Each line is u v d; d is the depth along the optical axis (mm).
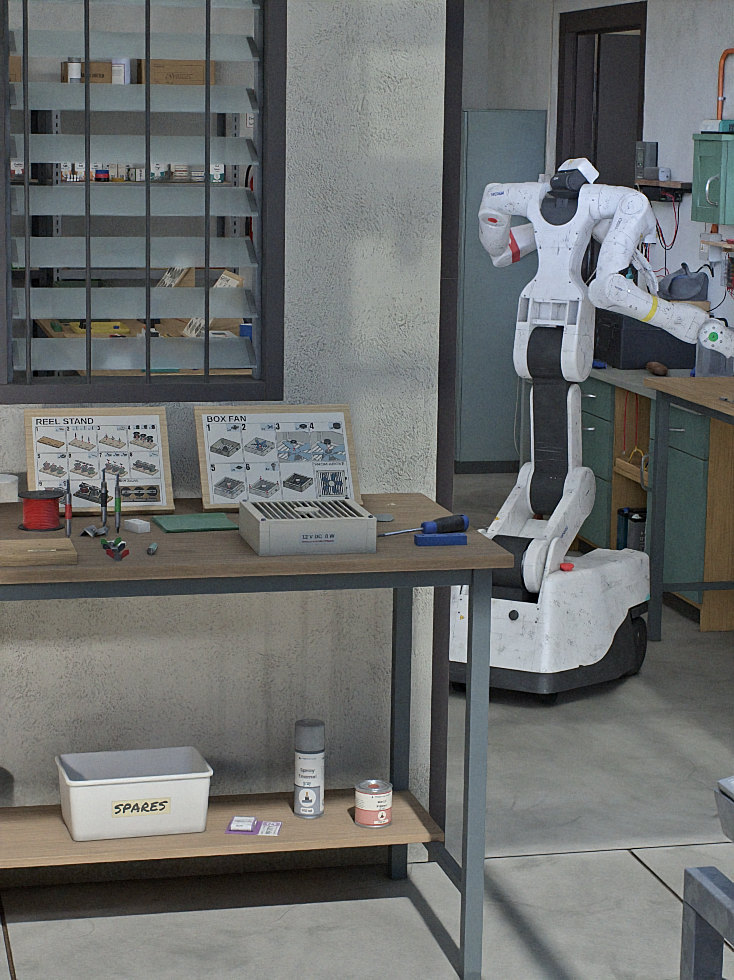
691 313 6174
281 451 4441
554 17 9856
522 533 6385
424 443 4660
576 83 9768
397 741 4658
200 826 4375
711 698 6248
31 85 4451
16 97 4401
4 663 4532
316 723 4467
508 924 4453
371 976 4170
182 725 4643
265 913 4493
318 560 3905
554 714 6052
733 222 7635
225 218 10755
